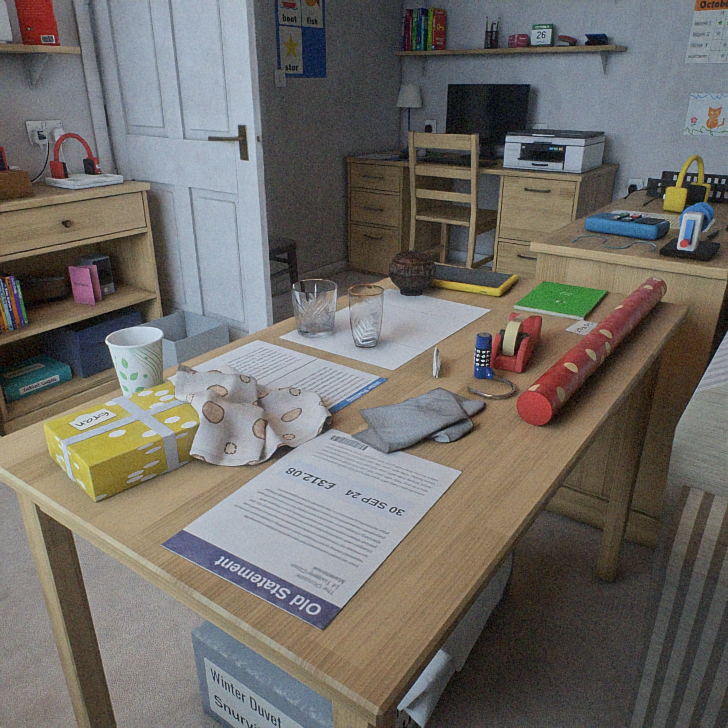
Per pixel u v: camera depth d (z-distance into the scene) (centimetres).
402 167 385.4
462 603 59.7
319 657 53.9
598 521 183.1
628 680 137.8
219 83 226.0
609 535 160.1
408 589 61.1
